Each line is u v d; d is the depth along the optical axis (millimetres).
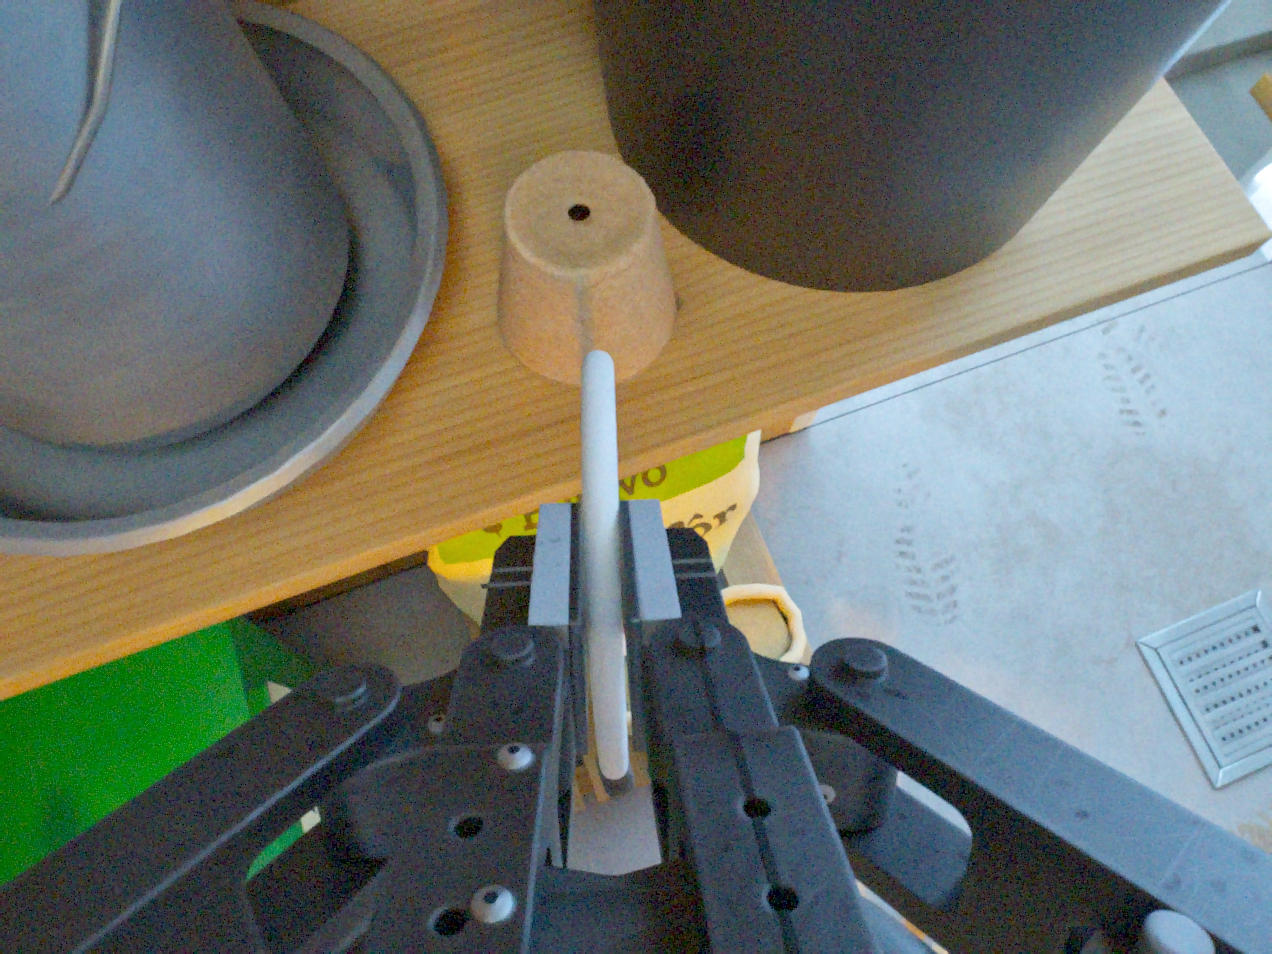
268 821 80
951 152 281
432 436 359
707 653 99
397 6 434
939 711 90
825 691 94
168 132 238
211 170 257
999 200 321
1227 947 65
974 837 83
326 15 431
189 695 765
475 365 370
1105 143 416
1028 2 219
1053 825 76
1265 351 1537
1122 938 73
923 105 259
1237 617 1369
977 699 91
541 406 365
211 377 306
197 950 76
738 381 370
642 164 373
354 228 388
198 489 347
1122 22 231
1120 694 1336
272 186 289
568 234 310
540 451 358
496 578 125
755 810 74
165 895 72
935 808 1277
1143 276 392
